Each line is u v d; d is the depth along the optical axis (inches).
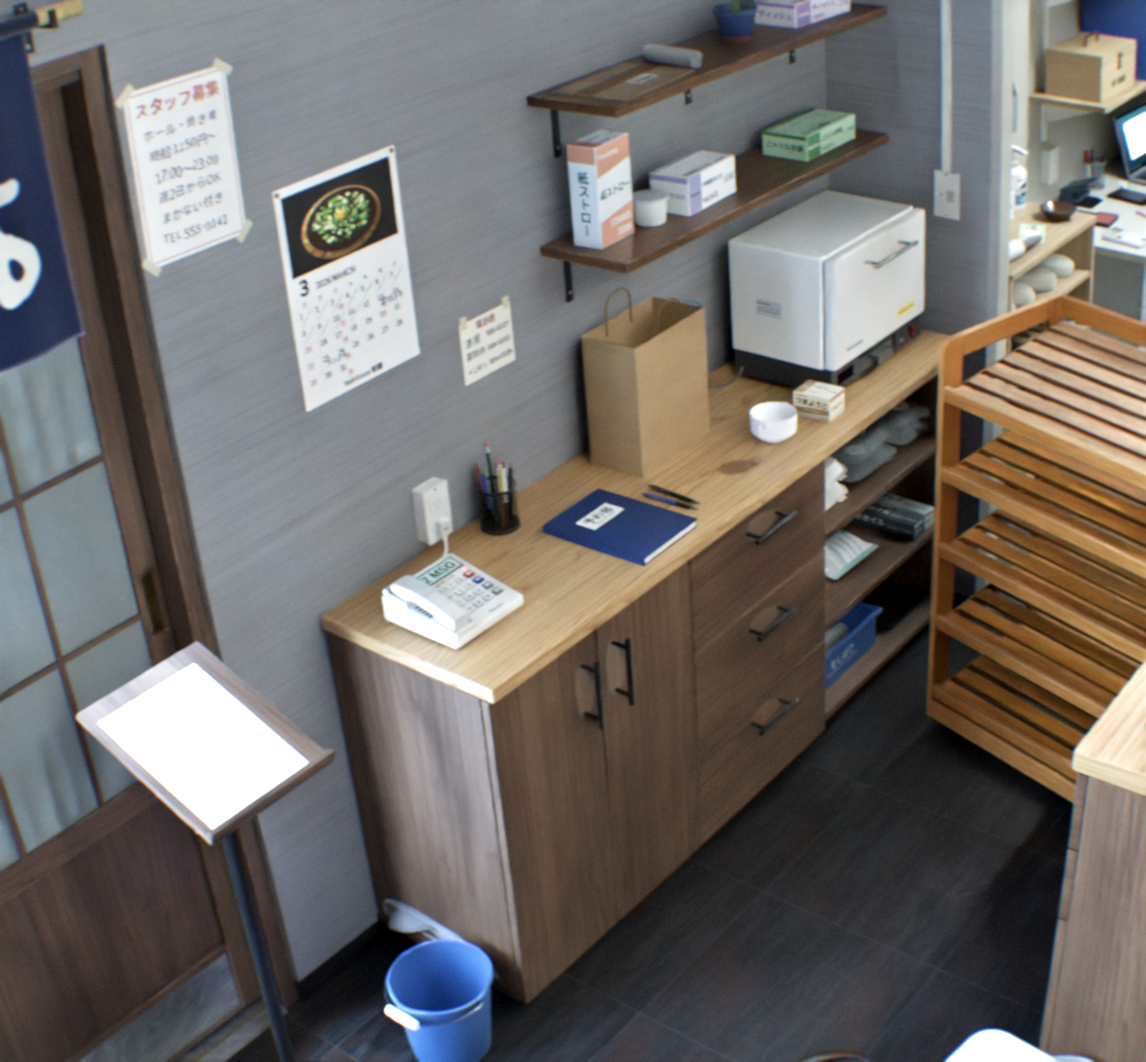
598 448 140.61
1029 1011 125.77
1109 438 130.66
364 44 111.71
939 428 142.88
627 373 134.79
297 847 128.19
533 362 135.64
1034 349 144.28
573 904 129.97
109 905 118.62
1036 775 147.28
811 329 146.82
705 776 141.26
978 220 155.44
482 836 121.90
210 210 105.22
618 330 140.23
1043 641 147.00
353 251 116.36
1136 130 217.35
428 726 120.22
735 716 142.60
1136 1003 103.76
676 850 140.77
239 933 129.95
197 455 110.05
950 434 143.63
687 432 142.77
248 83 104.75
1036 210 193.25
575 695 122.37
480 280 127.88
